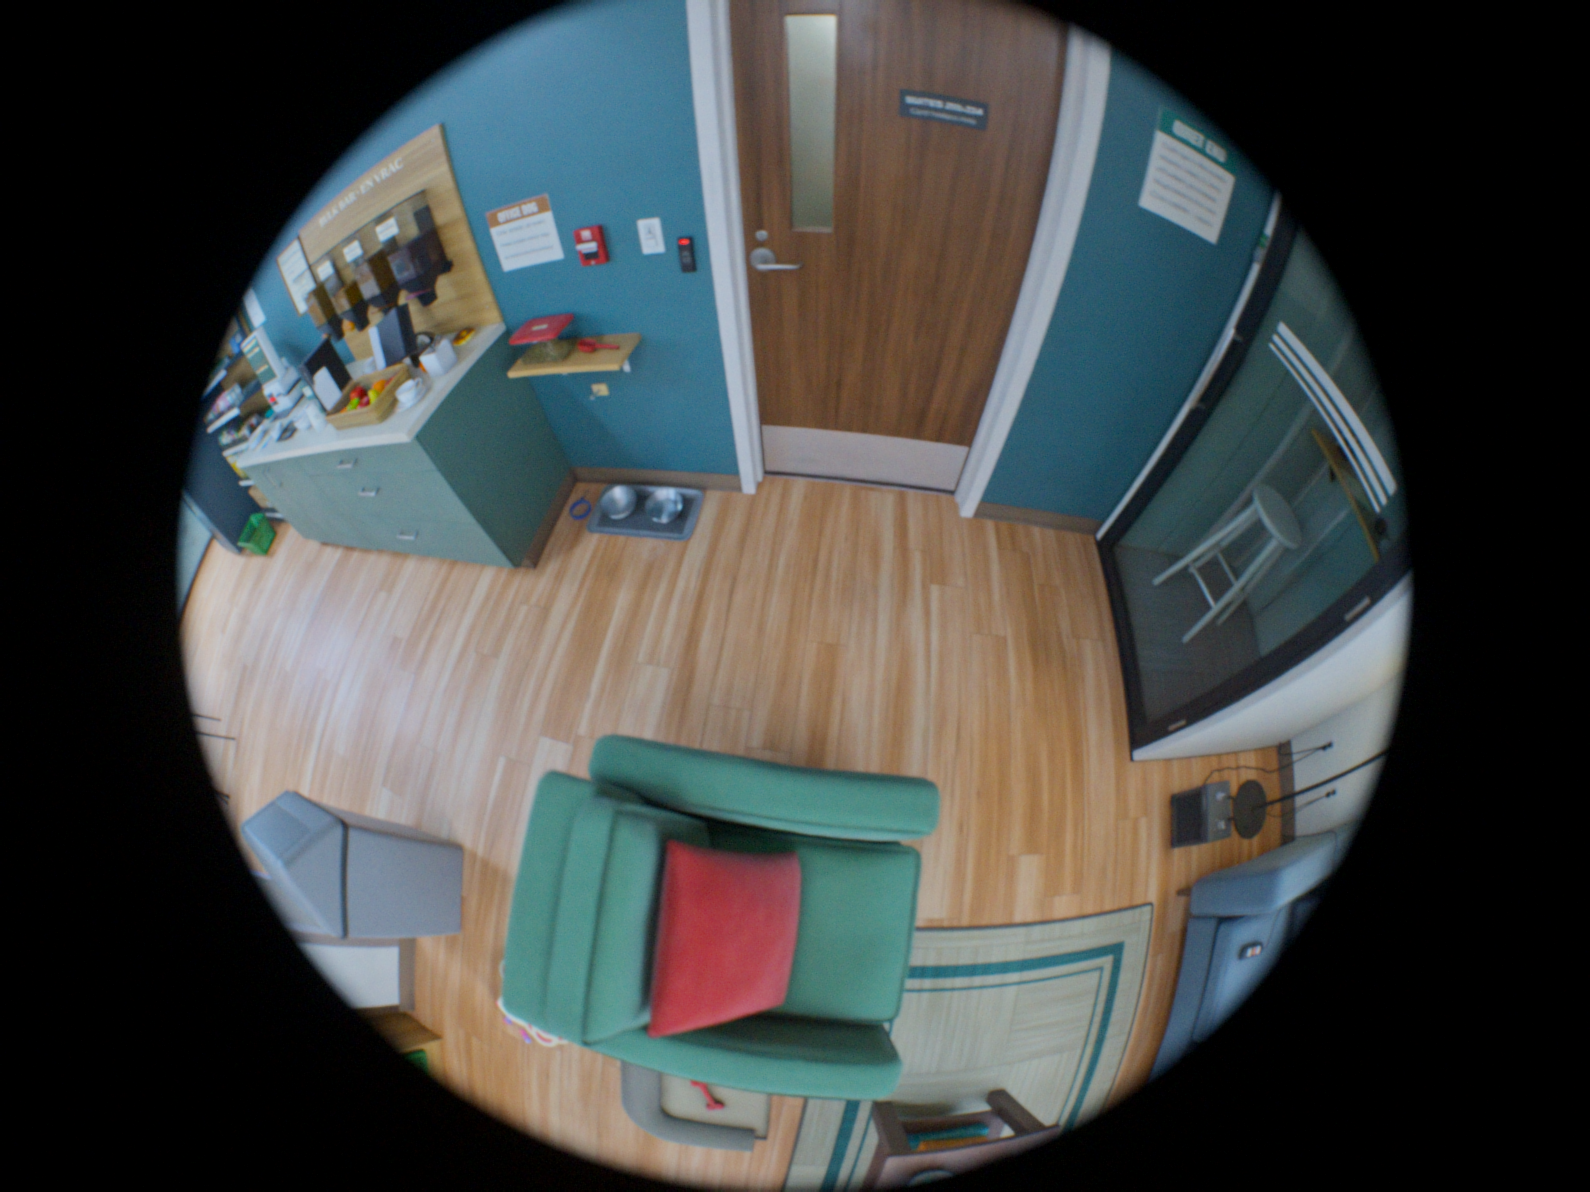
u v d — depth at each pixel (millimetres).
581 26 469
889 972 791
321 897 524
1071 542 1907
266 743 1296
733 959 631
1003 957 1068
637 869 623
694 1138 630
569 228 1068
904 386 1613
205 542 2036
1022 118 716
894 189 1005
